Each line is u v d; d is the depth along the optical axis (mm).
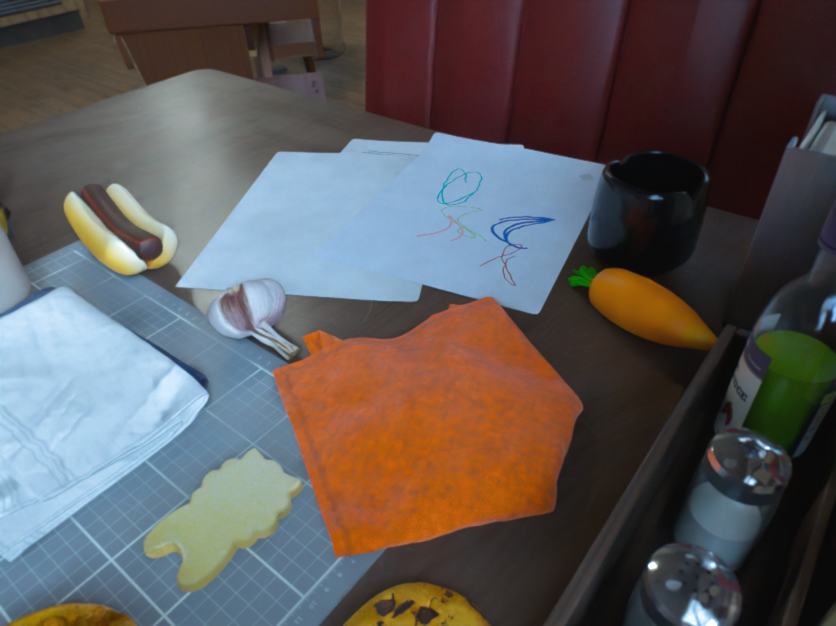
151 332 488
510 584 323
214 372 450
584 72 1030
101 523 355
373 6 1242
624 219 497
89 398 408
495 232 591
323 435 396
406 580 326
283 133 797
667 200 475
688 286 517
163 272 558
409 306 508
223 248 585
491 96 1159
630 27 969
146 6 1469
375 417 389
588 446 391
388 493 355
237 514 348
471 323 467
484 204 634
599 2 972
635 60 976
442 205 634
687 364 445
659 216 482
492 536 344
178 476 379
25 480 362
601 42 999
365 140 770
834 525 323
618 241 510
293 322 497
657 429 399
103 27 4229
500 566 330
